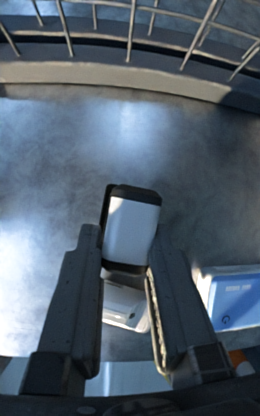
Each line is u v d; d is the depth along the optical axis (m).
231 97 0.172
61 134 0.169
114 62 0.144
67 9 0.170
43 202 0.166
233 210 0.190
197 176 0.185
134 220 0.088
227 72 0.158
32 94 0.165
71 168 0.170
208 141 0.188
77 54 0.140
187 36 0.152
